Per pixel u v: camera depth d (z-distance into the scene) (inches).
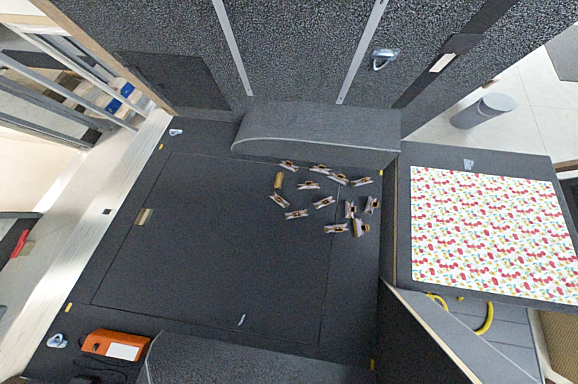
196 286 18.75
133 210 21.89
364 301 18.02
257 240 20.36
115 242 20.52
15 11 23.12
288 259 19.57
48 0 12.50
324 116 18.87
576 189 26.83
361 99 18.09
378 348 17.37
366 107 19.22
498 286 16.98
